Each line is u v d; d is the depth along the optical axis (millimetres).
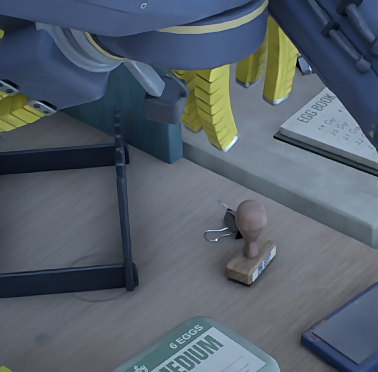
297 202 1099
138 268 1006
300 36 622
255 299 966
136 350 922
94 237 1045
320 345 902
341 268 995
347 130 1145
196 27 572
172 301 969
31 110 694
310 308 954
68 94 665
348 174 1108
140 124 1135
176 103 716
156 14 536
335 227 1079
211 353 818
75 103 676
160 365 811
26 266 1015
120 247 1031
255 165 1127
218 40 580
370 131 586
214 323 844
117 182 921
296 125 1156
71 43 639
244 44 591
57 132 1191
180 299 970
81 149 1121
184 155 1186
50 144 1173
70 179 1121
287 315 949
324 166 1121
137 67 694
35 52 637
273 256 1002
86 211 1077
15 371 909
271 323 942
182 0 543
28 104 687
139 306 965
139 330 941
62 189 1108
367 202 1070
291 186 1098
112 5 506
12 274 967
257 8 588
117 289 984
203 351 820
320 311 951
